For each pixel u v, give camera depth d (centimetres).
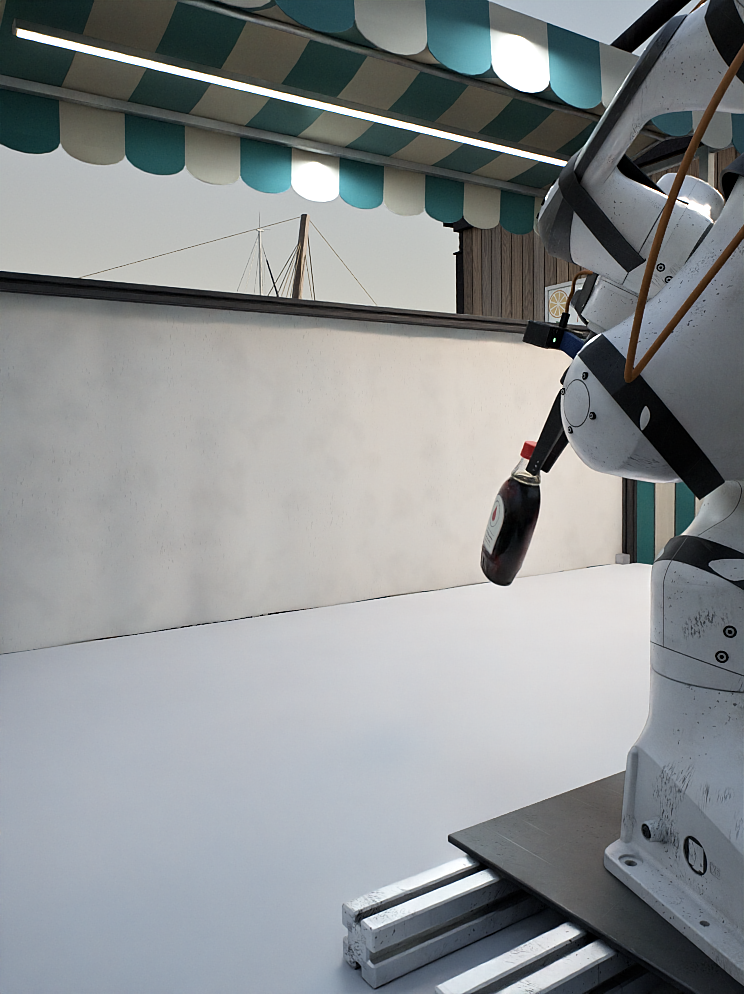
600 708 106.2
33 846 72.2
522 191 346.4
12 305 138.2
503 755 91.0
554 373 210.8
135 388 150.5
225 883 65.6
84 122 253.1
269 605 168.8
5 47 223.7
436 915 55.1
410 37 187.9
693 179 85.3
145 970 54.9
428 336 187.9
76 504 145.6
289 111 269.2
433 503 190.6
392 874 66.5
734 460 53.0
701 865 52.1
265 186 287.8
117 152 259.4
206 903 62.8
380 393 181.3
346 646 140.5
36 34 202.0
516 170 331.5
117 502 149.9
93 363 146.4
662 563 57.9
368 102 269.1
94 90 248.5
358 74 254.2
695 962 47.6
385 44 184.3
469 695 112.5
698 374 49.3
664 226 43.7
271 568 168.6
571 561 218.5
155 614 154.5
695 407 49.8
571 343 96.2
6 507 139.0
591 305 92.5
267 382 165.9
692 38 63.6
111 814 78.2
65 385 143.5
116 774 87.6
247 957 56.1
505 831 63.9
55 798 81.9
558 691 113.6
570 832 63.6
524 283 519.9
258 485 165.8
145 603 153.2
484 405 198.2
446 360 190.8
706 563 54.6
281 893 64.0
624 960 50.2
